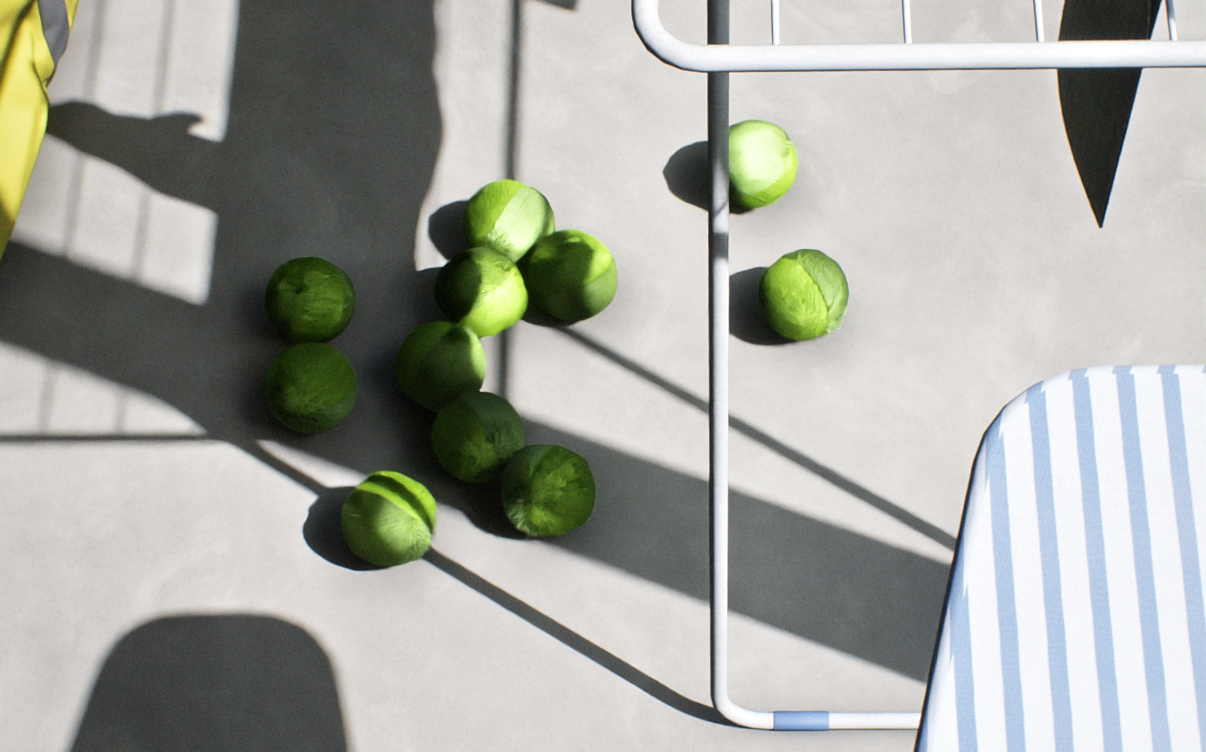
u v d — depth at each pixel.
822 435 2.231
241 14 2.480
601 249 2.263
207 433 2.251
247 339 2.298
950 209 2.343
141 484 2.228
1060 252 2.316
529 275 2.265
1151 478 1.238
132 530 2.206
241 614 2.164
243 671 2.138
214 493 2.222
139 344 2.299
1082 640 1.197
